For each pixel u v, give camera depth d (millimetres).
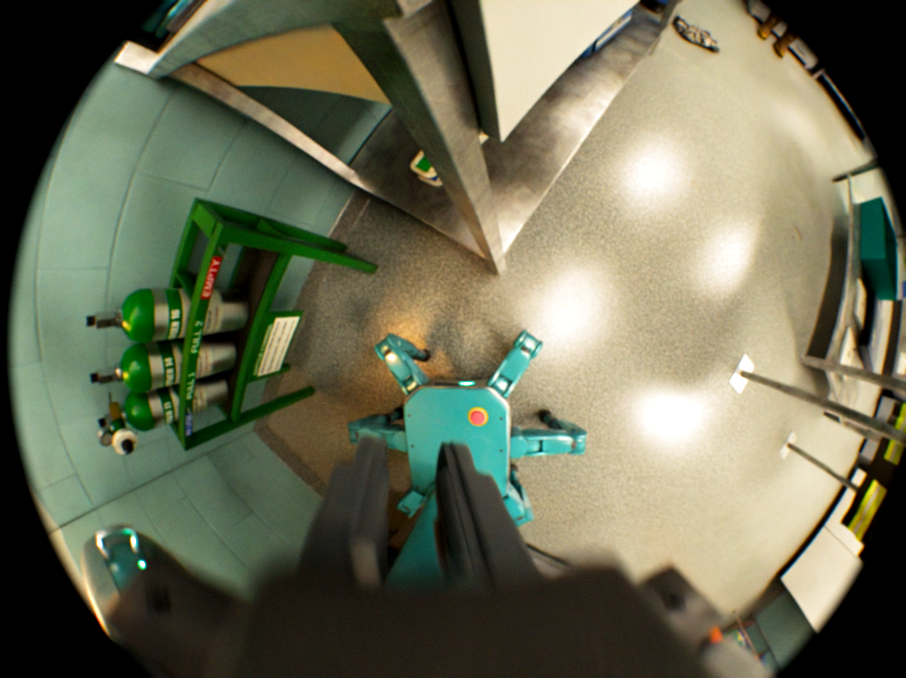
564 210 819
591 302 843
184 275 396
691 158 676
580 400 887
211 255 346
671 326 794
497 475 690
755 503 749
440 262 916
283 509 860
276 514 817
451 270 913
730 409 766
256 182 483
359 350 1012
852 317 356
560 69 149
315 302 1026
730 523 791
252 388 938
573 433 675
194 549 441
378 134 674
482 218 333
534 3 65
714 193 678
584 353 867
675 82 605
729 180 645
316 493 1043
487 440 682
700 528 832
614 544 923
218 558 487
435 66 91
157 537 352
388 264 950
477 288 905
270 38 95
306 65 146
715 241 711
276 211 605
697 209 710
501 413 667
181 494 555
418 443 719
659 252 771
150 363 330
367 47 70
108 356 269
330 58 129
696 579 852
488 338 919
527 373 910
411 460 730
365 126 653
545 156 604
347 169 670
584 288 841
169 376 385
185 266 399
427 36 71
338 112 533
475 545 52
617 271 812
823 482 573
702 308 759
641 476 872
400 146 668
